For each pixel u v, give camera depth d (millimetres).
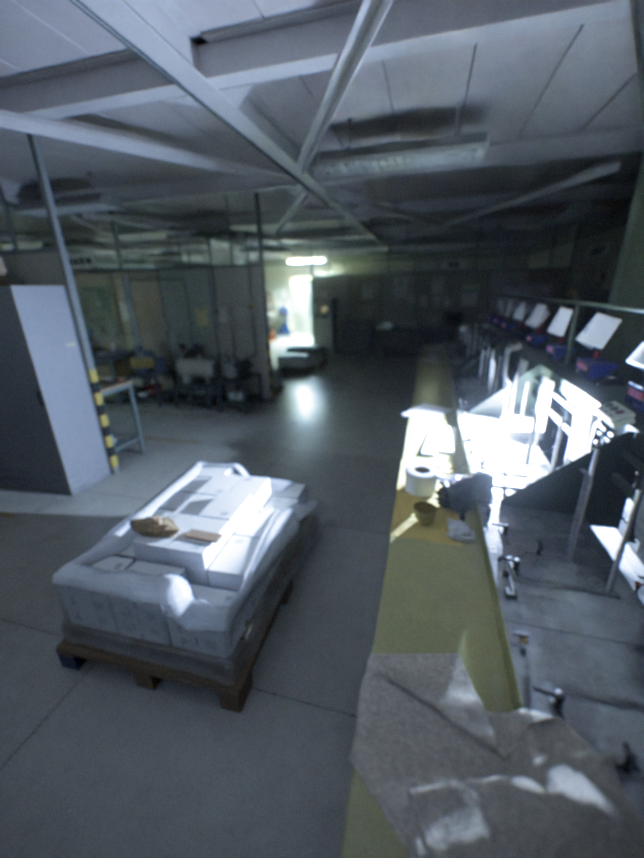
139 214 6445
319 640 1944
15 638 1996
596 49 2224
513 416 2656
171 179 4560
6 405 3227
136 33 1687
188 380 6009
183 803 1335
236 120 2566
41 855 1219
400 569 1321
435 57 2264
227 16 1887
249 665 1680
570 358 2501
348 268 14379
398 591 1226
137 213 6380
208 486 2378
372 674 952
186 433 4857
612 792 677
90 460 3553
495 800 707
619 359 3564
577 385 1962
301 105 2812
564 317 2558
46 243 7851
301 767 1428
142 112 2862
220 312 5810
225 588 1748
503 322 4473
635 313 3348
